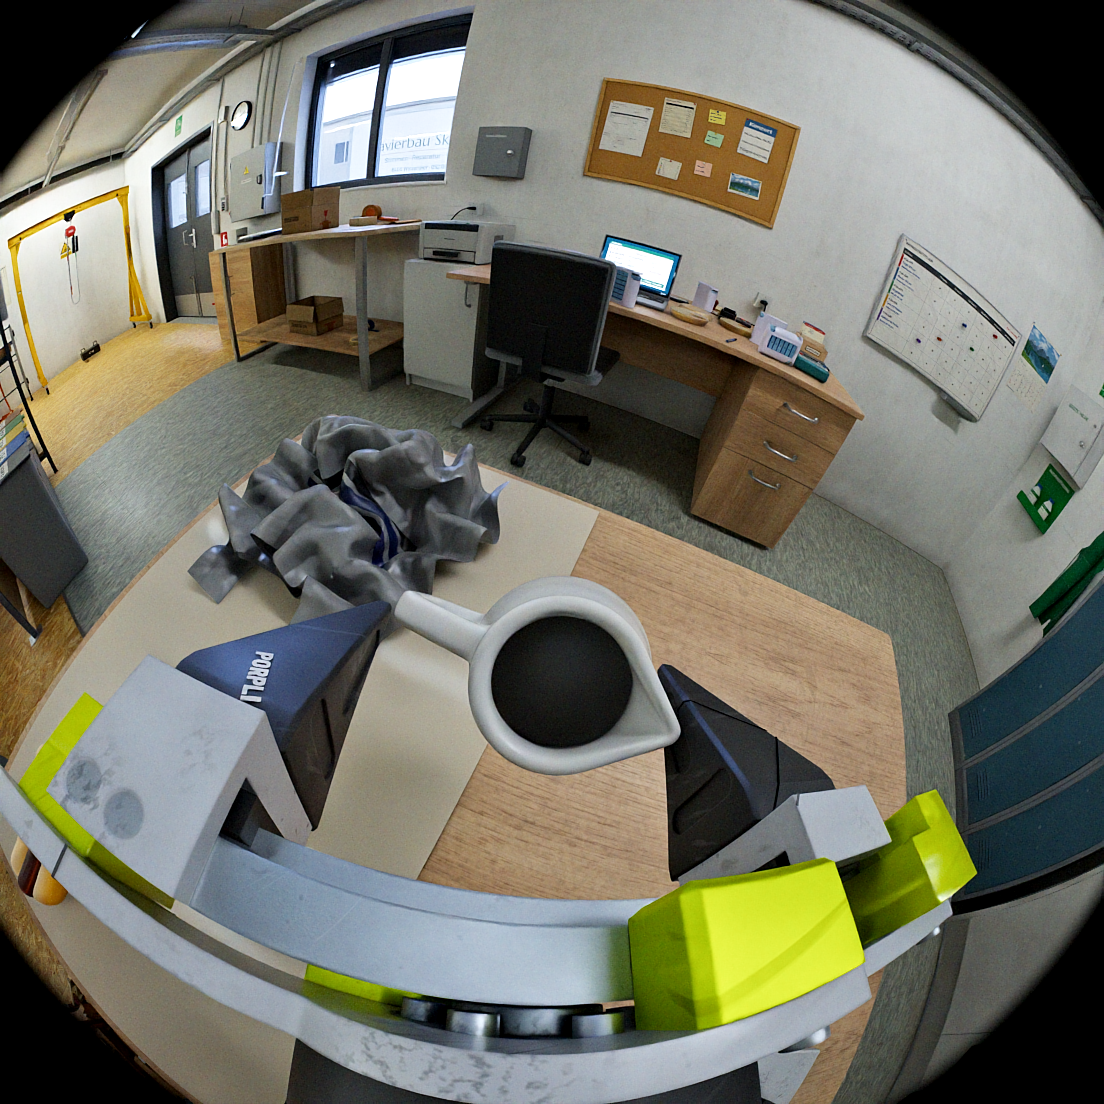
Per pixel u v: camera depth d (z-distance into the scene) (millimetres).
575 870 199
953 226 704
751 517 1508
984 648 1268
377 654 279
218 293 2197
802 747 270
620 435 2014
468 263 1561
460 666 286
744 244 1357
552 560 369
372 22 687
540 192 1508
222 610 271
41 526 666
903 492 1741
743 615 360
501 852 202
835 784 246
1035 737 534
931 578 1750
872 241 1030
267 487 315
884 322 1245
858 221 1001
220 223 1992
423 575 309
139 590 258
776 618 364
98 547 1003
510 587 341
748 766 67
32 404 1722
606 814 227
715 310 1501
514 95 1109
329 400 1888
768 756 71
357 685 84
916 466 1607
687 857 67
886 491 1798
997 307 798
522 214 1623
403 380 2117
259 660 59
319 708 61
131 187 1601
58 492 1112
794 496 1364
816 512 1902
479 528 323
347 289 2246
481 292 1585
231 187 1584
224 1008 70
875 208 906
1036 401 893
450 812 214
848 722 288
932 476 1579
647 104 995
